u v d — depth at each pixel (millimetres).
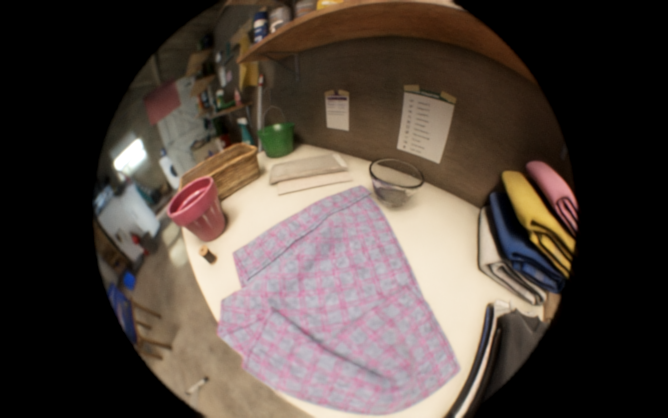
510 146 199
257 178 503
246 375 520
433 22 80
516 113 132
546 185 81
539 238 94
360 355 149
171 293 834
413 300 203
